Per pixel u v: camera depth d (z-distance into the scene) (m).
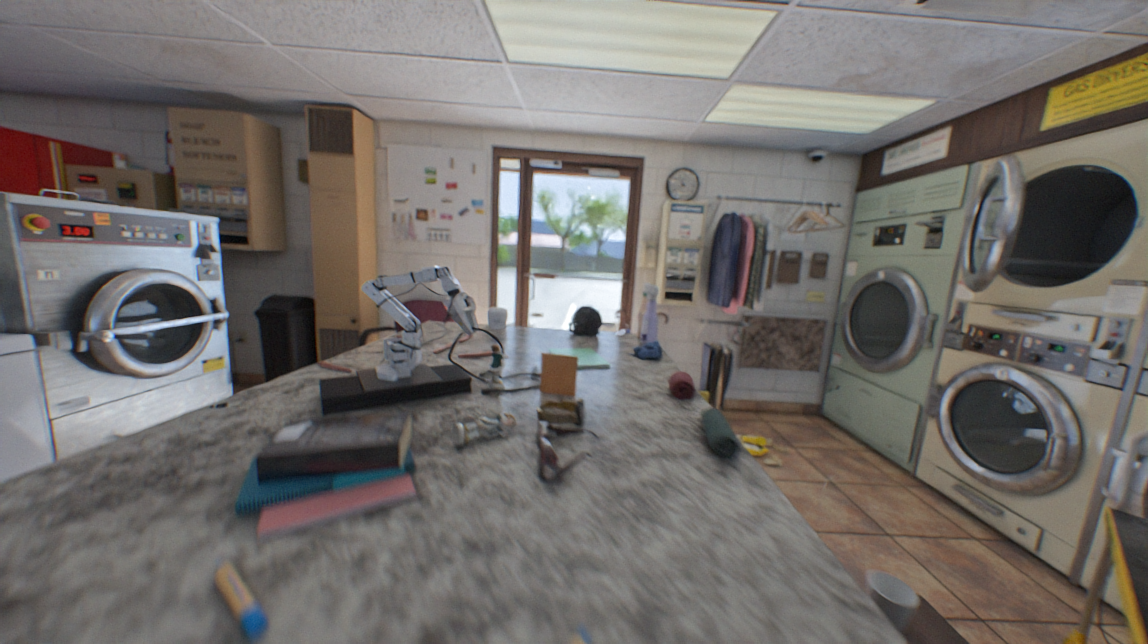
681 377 1.010
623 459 0.677
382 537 0.459
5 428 1.136
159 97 2.839
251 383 3.255
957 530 1.935
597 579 0.418
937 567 1.674
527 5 1.530
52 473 0.538
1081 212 2.113
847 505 2.086
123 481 0.531
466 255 3.134
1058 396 1.693
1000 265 1.655
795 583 0.430
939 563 1.699
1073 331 1.661
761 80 2.008
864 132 2.634
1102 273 1.592
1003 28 1.475
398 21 1.688
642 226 3.127
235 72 2.322
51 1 1.707
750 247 2.613
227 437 0.665
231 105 2.901
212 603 0.363
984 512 1.977
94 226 1.354
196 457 0.599
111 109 2.911
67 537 0.429
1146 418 1.442
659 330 3.266
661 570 0.436
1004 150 1.992
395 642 0.338
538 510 0.526
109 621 0.340
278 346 2.831
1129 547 0.932
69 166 2.612
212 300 1.773
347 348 2.990
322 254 2.864
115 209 1.408
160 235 1.558
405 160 2.996
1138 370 1.468
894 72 1.845
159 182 2.693
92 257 1.356
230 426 0.704
